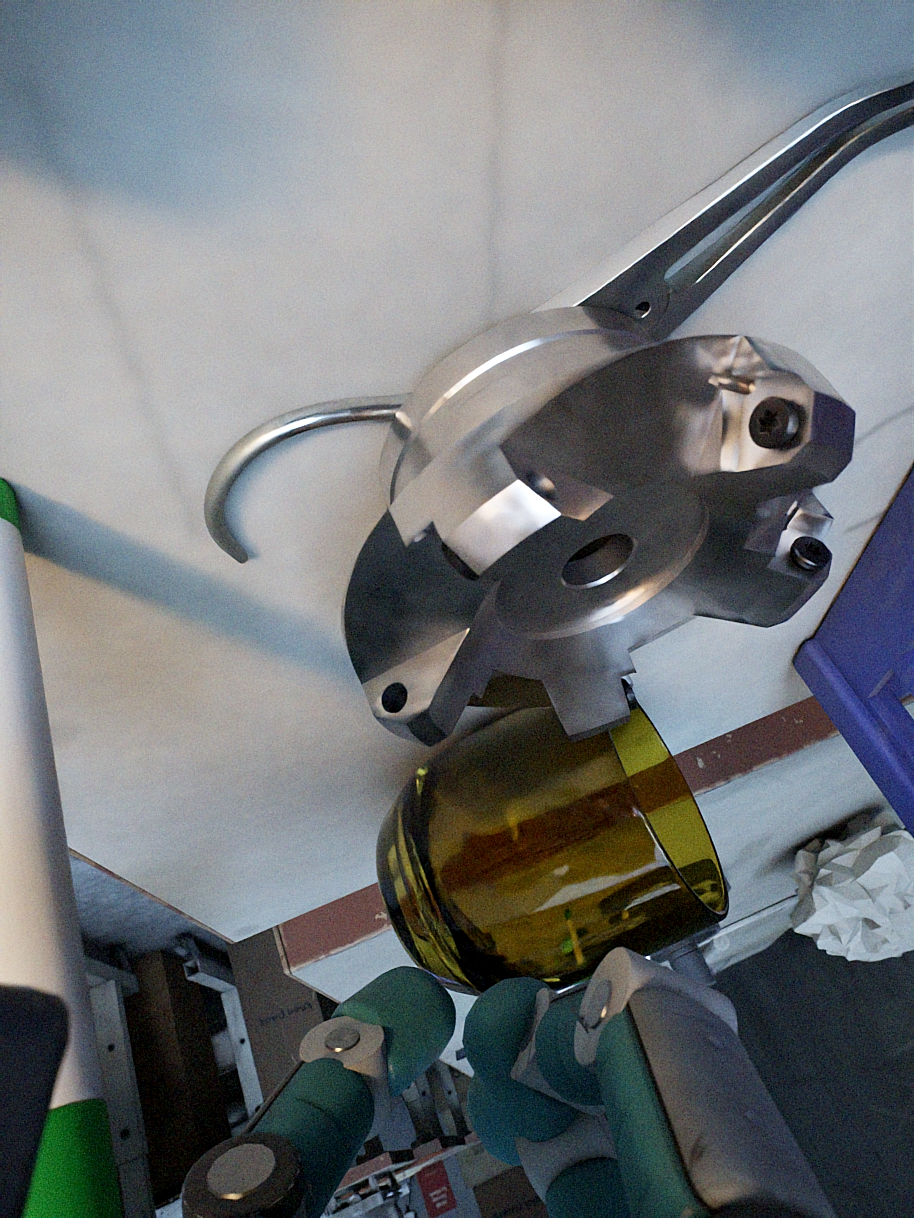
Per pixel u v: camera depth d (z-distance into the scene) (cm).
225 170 10.8
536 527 10.6
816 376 11.9
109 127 9.9
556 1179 14.9
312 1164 13.8
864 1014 129.1
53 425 12.7
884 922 65.0
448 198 12.3
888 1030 122.9
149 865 26.2
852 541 27.1
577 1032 13.1
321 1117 14.5
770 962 163.5
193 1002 272.5
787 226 15.2
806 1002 152.3
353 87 10.6
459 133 11.6
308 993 255.8
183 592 16.8
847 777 57.1
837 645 31.0
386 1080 16.4
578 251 13.9
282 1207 12.7
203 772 22.9
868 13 12.5
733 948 126.9
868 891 65.1
